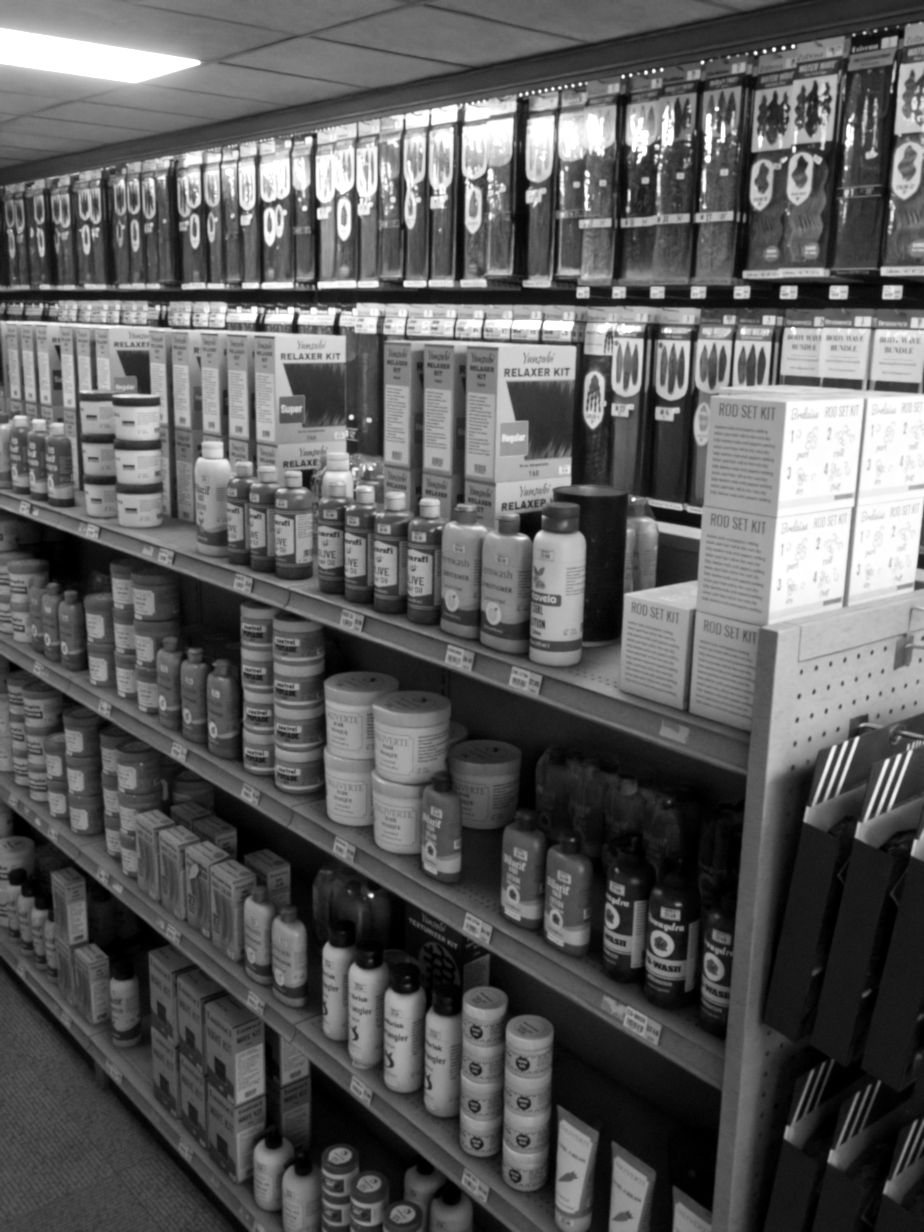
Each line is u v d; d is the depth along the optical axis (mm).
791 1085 1382
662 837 1693
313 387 2216
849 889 1187
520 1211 1684
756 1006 1294
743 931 1272
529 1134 1695
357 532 1804
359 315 4970
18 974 3227
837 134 3255
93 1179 2638
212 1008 2397
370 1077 1969
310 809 2009
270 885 2330
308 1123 2508
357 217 4920
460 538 1618
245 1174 2430
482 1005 1743
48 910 3093
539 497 1810
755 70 3473
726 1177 1338
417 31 3934
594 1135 1606
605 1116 1885
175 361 2437
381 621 1747
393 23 3832
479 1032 1739
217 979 2306
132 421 2370
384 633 1746
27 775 3125
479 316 4432
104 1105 2884
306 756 2055
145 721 2421
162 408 2507
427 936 2131
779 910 1294
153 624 2418
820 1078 1304
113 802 2705
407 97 4874
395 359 1888
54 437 2632
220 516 2131
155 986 2601
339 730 1915
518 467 1772
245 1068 2377
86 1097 2912
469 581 1622
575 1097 1930
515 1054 1672
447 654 1636
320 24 3865
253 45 4200
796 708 1240
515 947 1617
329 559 1877
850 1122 1254
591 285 4013
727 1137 1329
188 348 2390
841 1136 1251
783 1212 1308
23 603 2944
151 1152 2727
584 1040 2024
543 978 1568
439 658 1650
